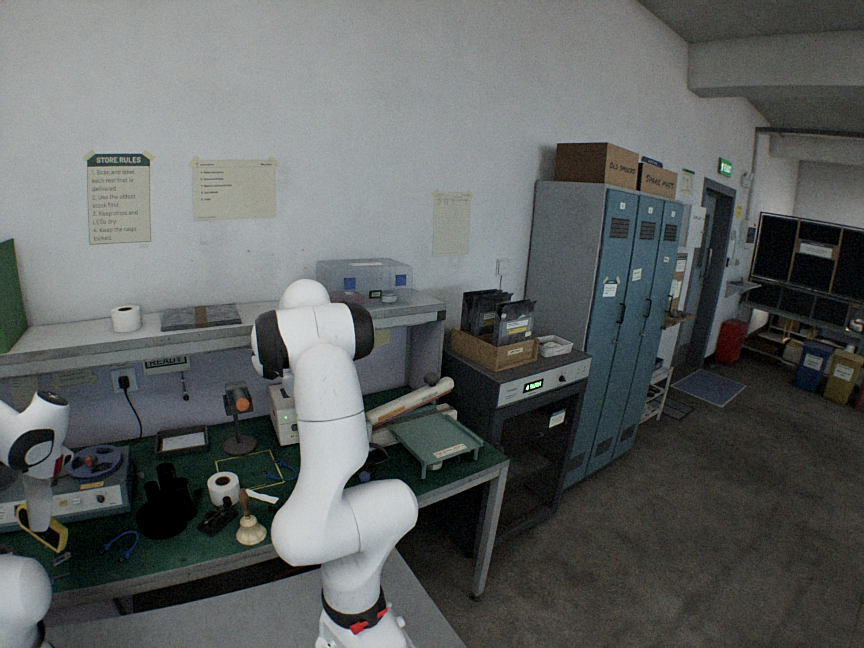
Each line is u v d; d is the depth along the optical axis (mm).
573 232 1935
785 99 3241
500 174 1966
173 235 1269
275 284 1520
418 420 1483
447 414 1508
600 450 2375
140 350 1059
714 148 3294
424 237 1828
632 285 2058
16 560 381
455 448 1320
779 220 4181
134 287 1236
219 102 1227
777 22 1933
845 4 1444
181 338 1120
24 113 891
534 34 1847
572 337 2012
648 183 2013
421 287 1891
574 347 2007
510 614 1529
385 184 1656
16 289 961
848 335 3576
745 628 1303
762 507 2065
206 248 1344
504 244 2101
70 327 1078
